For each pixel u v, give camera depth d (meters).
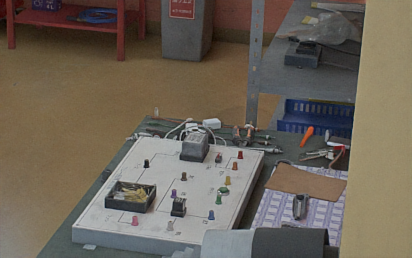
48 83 5.759
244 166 2.748
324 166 2.878
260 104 5.572
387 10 0.776
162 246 2.345
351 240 0.858
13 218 4.182
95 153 4.848
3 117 5.239
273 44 3.711
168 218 2.440
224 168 2.730
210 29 6.401
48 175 4.592
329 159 2.927
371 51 0.791
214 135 3.065
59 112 5.338
